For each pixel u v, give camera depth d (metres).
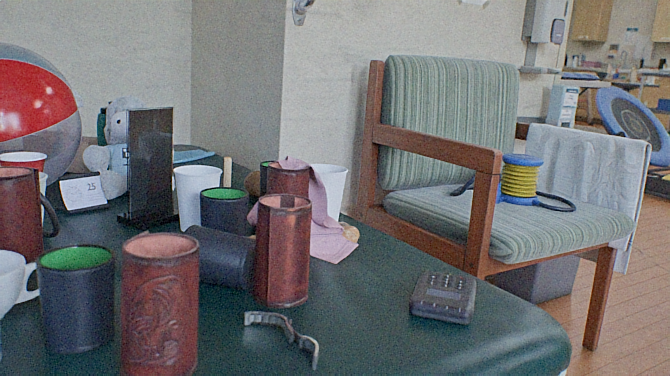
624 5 9.251
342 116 1.677
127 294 0.537
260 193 1.173
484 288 0.859
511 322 0.749
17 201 0.788
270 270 0.731
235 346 0.640
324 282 0.837
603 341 1.796
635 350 1.753
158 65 2.034
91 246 0.649
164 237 0.588
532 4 1.993
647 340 1.825
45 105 1.105
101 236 0.966
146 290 0.528
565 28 2.027
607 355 1.709
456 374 0.629
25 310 0.690
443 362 0.640
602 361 1.672
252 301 0.759
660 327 1.926
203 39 1.984
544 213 1.489
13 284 0.642
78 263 0.650
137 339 0.542
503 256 1.292
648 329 1.904
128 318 0.542
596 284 1.697
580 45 9.943
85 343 0.605
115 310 0.705
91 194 1.110
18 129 1.065
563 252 1.398
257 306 0.745
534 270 1.997
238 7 1.731
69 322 0.592
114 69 1.952
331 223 0.996
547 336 0.730
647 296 2.188
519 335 0.717
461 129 1.694
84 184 1.103
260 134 1.671
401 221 1.528
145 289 0.528
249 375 0.585
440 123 1.642
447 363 0.640
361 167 1.650
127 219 1.023
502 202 1.556
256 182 1.257
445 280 0.820
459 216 1.419
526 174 1.537
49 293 0.585
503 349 0.685
